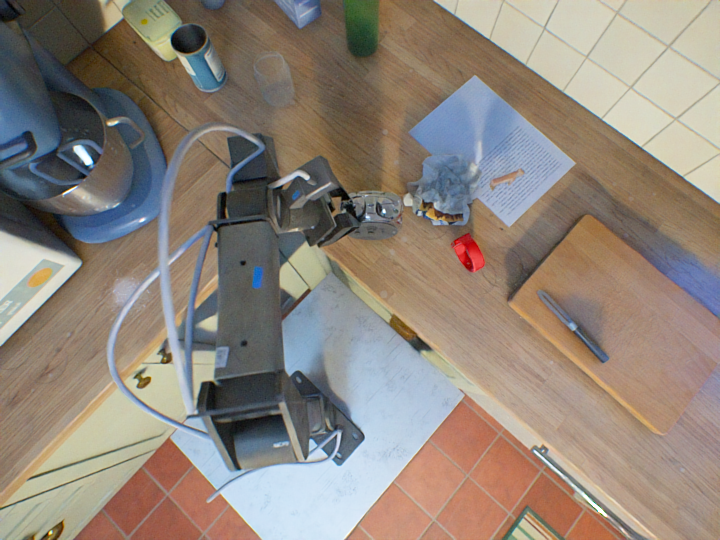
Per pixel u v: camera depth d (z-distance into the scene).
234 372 0.372
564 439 0.731
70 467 0.971
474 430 1.593
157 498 1.542
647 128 0.813
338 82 0.897
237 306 0.408
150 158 0.819
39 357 0.766
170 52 0.889
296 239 1.136
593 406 0.744
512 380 0.754
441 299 0.789
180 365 0.321
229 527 1.519
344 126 0.873
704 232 0.818
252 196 0.457
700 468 0.719
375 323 0.830
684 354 0.742
